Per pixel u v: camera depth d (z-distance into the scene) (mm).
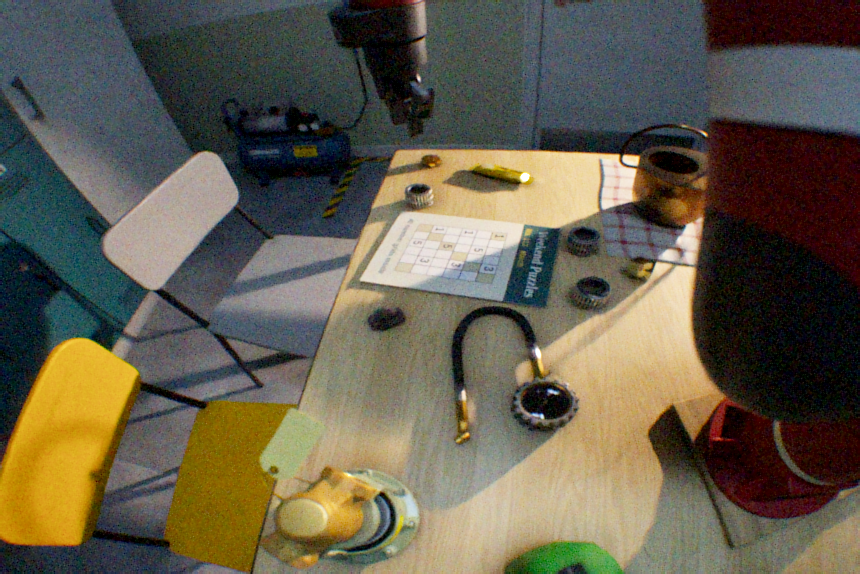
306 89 1838
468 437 425
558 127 1919
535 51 1555
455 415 460
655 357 491
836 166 90
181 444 1108
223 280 1603
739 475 351
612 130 1887
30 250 938
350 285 612
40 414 407
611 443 419
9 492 316
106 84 1104
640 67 1555
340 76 1764
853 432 228
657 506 359
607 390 466
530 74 1661
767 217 116
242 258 1688
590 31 1442
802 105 89
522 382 484
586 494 380
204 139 2156
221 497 616
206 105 1936
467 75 1714
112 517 913
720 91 118
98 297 1214
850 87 75
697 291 170
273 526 370
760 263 125
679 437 413
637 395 457
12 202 856
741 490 335
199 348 1371
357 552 313
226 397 1229
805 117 90
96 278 1203
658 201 606
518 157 833
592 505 370
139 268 720
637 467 395
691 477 377
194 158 800
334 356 527
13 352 874
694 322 180
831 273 104
